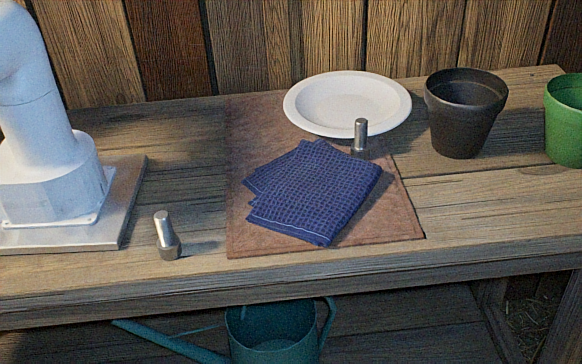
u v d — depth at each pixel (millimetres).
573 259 802
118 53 998
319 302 1345
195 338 1283
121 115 993
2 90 648
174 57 1010
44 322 782
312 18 990
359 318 1302
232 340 1031
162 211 679
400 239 705
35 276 695
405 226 723
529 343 1453
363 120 807
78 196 736
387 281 795
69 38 973
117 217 752
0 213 743
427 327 1278
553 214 732
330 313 1069
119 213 758
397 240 705
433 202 763
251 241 717
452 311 1303
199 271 686
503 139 870
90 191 750
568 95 825
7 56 609
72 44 980
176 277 683
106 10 949
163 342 1067
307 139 892
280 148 877
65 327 1328
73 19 953
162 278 683
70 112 1012
